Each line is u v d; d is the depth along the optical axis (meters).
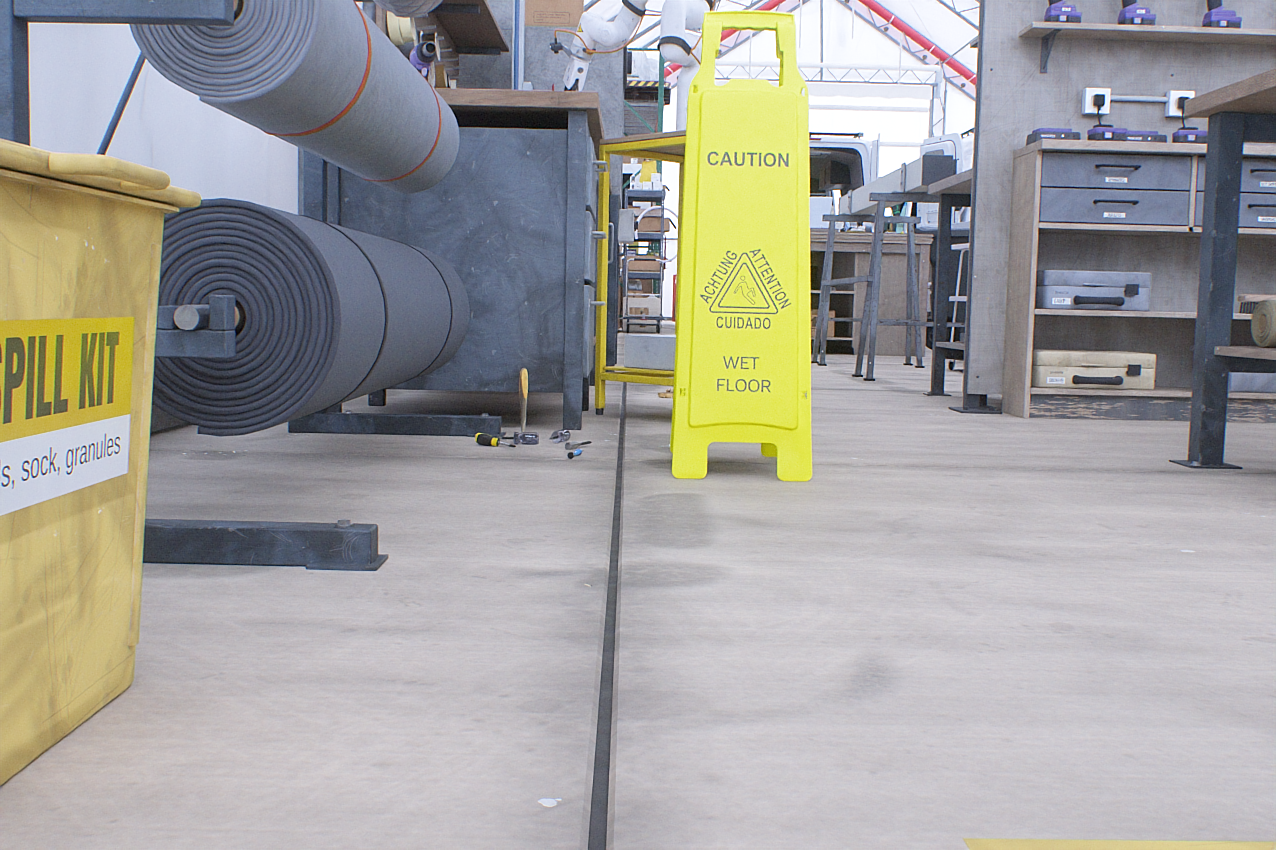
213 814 0.826
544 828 0.818
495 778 0.902
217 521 1.626
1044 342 4.326
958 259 10.853
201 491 2.190
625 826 0.824
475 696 1.089
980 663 1.225
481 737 0.986
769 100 2.546
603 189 3.803
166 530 1.589
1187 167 4.023
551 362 3.386
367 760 0.931
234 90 1.667
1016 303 4.197
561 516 2.018
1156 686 1.159
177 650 1.207
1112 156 4.018
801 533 1.914
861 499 2.269
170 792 0.861
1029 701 1.107
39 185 0.838
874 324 6.083
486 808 0.848
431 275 2.599
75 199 0.899
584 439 3.168
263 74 1.663
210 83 1.661
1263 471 2.813
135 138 3.035
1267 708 1.099
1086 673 1.197
